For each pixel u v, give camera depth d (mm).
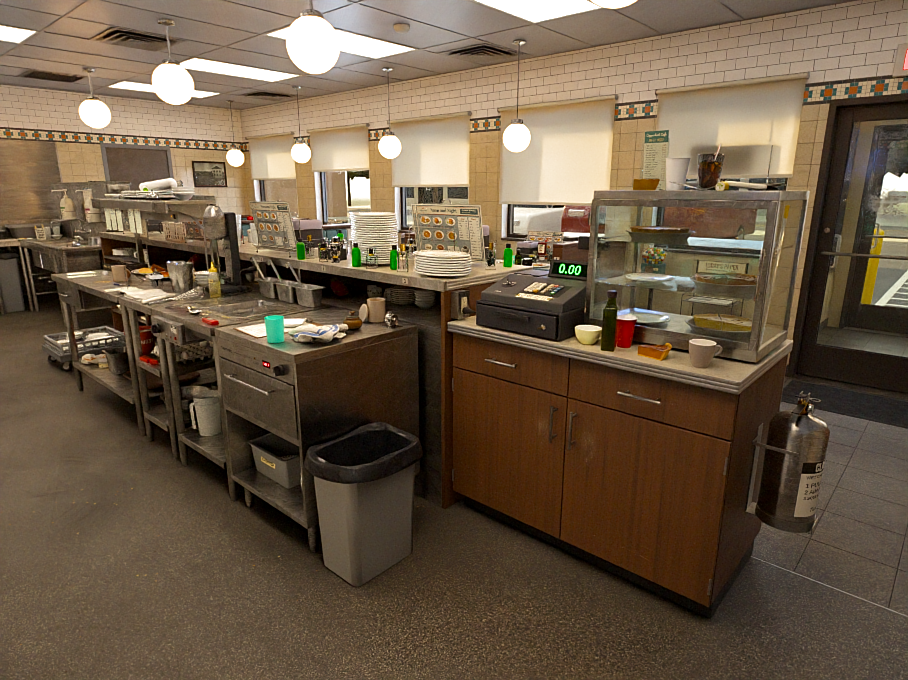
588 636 1941
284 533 2520
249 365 2350
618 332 2056
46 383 4462
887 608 2072
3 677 1776
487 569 2283
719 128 4610
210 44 5110
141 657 1852
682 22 4440
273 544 2442
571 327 2182
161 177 8642
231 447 2642
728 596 2133
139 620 2011
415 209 2885
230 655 1860
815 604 2092
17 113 7239
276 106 8646
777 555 2372
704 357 1804
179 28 4619
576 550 2360
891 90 3878
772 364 1973
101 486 2917
